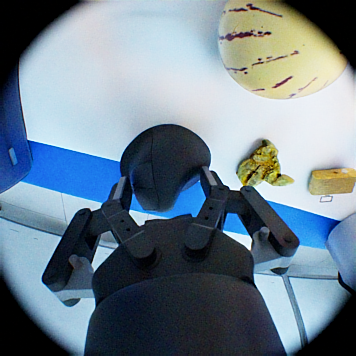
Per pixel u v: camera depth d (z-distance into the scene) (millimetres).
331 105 154
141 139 179
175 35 129
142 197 160
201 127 176
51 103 161
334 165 197
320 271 1756
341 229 251
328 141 179
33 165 210
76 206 1193
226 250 90
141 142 179
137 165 169
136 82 152
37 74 143
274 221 102
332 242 267
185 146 163
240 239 1374
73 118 171
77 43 131
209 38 130
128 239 91
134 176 168
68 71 144
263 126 173
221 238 96
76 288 83
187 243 85
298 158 194
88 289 83
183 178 158
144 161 162
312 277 1543
